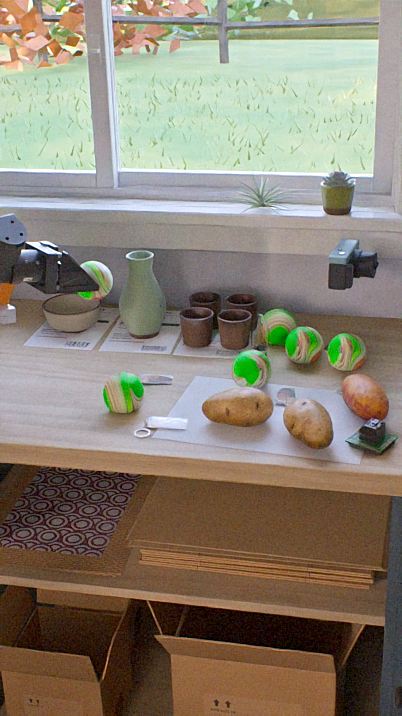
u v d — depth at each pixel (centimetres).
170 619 191.1
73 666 191.4
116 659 206.3
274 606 171.1
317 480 154.9
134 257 198.2
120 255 214.1
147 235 209.5
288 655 171.6
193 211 202.9
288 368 186.5
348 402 166.8
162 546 181.9
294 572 176.7
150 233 209.1
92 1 198.4
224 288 212.3
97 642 217.7
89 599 214.5
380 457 156.5
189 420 169.1
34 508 200.0
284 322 193.2
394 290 204.9
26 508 200.1
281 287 209.6
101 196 214.3
